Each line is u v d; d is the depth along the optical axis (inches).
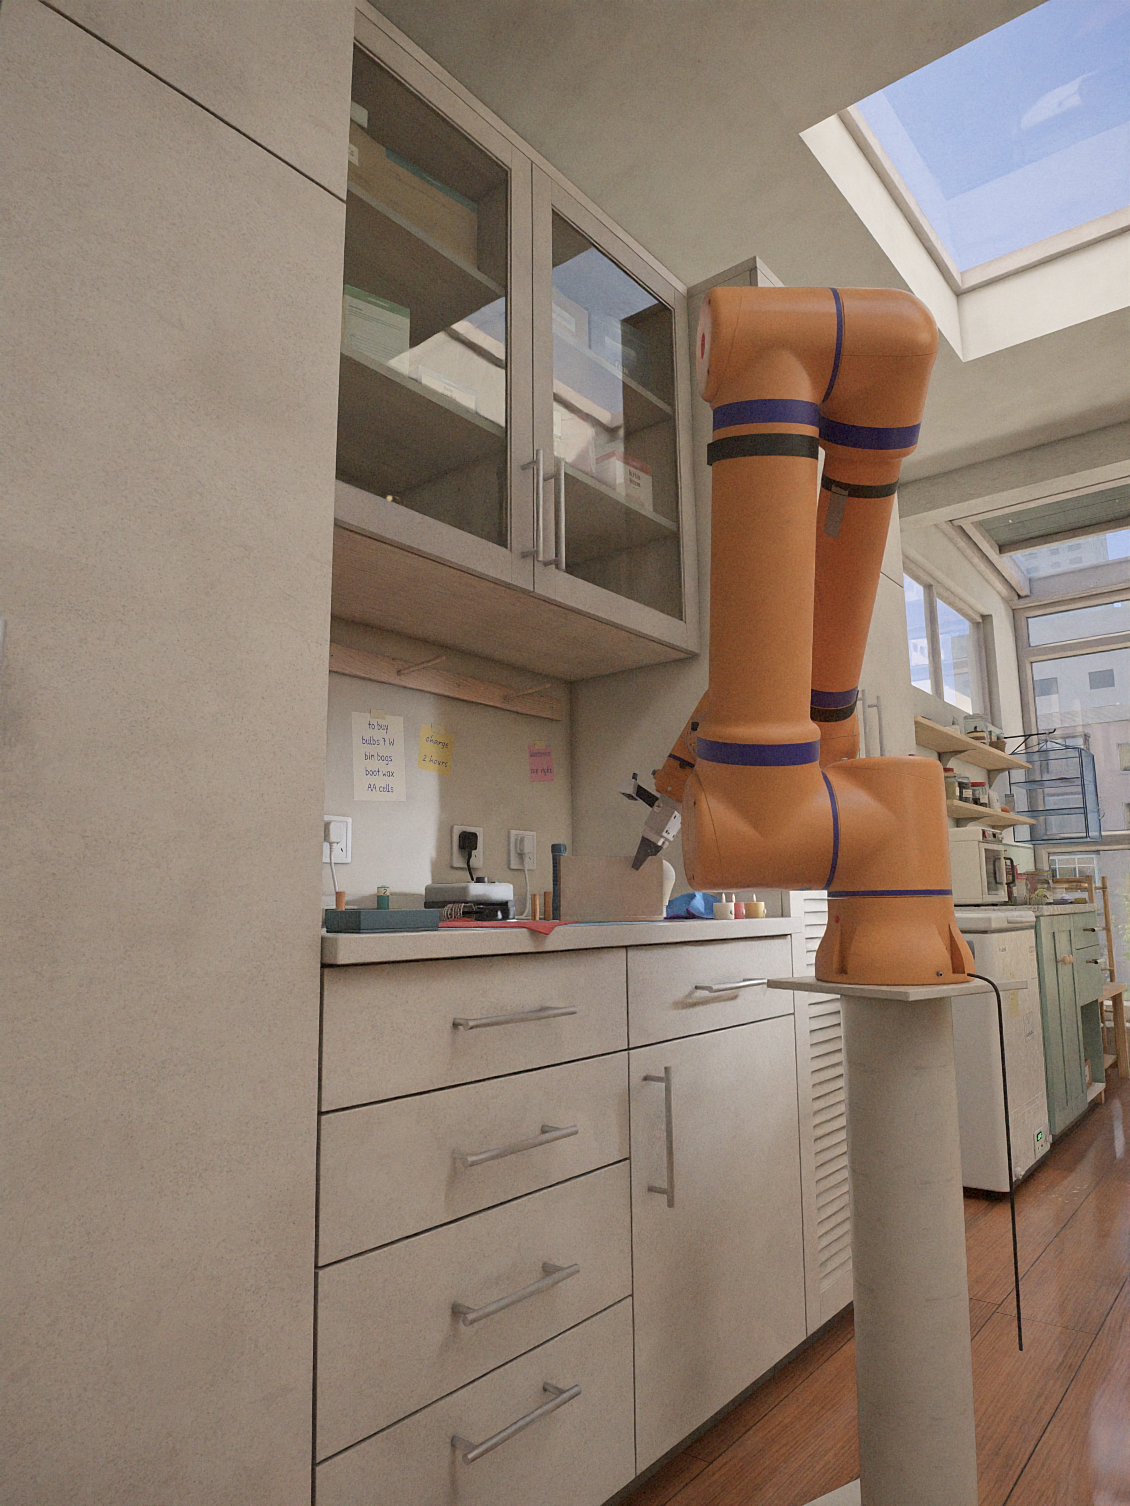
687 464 81.87
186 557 36.17
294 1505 35.07
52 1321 29.41
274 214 41.15
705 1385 56.89
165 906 34.02
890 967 44.32
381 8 75.59
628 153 91.46
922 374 43.96
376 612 67.41
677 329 83.25
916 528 179.23
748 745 45.23
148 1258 32.03
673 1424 53.98
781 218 100.54
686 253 106.13
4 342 31.61
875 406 44.35
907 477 163.54
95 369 34.06
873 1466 43.14
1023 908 129.91
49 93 33.62
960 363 128.32
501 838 79.55
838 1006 77.52
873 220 104.03
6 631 30.77
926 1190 43.62
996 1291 82.31
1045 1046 126.38
